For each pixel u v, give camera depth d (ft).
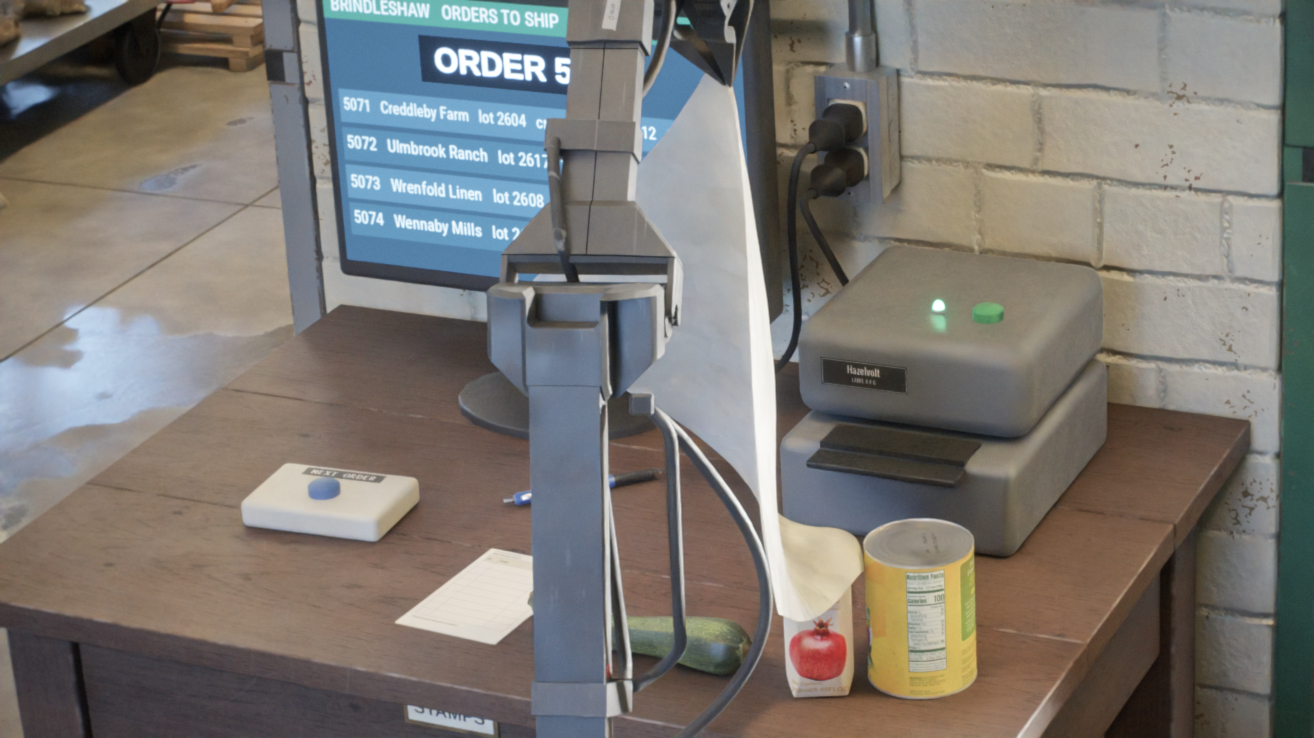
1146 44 8.578
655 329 6.051
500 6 8.671
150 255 17.859
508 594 8.088
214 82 20.683
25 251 18.025
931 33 8.825
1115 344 8.946
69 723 8.408
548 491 6.058
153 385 16.165
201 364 16.384
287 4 9.653
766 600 6.227
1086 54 8.660
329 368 9.487
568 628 6.094
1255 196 8.611
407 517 8.535
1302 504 8.890
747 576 8.126
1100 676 8.372
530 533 8.412
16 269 17.772
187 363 16.405
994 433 8.153
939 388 8.154
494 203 8.913
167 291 17.342
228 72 20.862
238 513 8.605
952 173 8.957
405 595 8.118
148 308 17.129
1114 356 8.961
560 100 8.704
